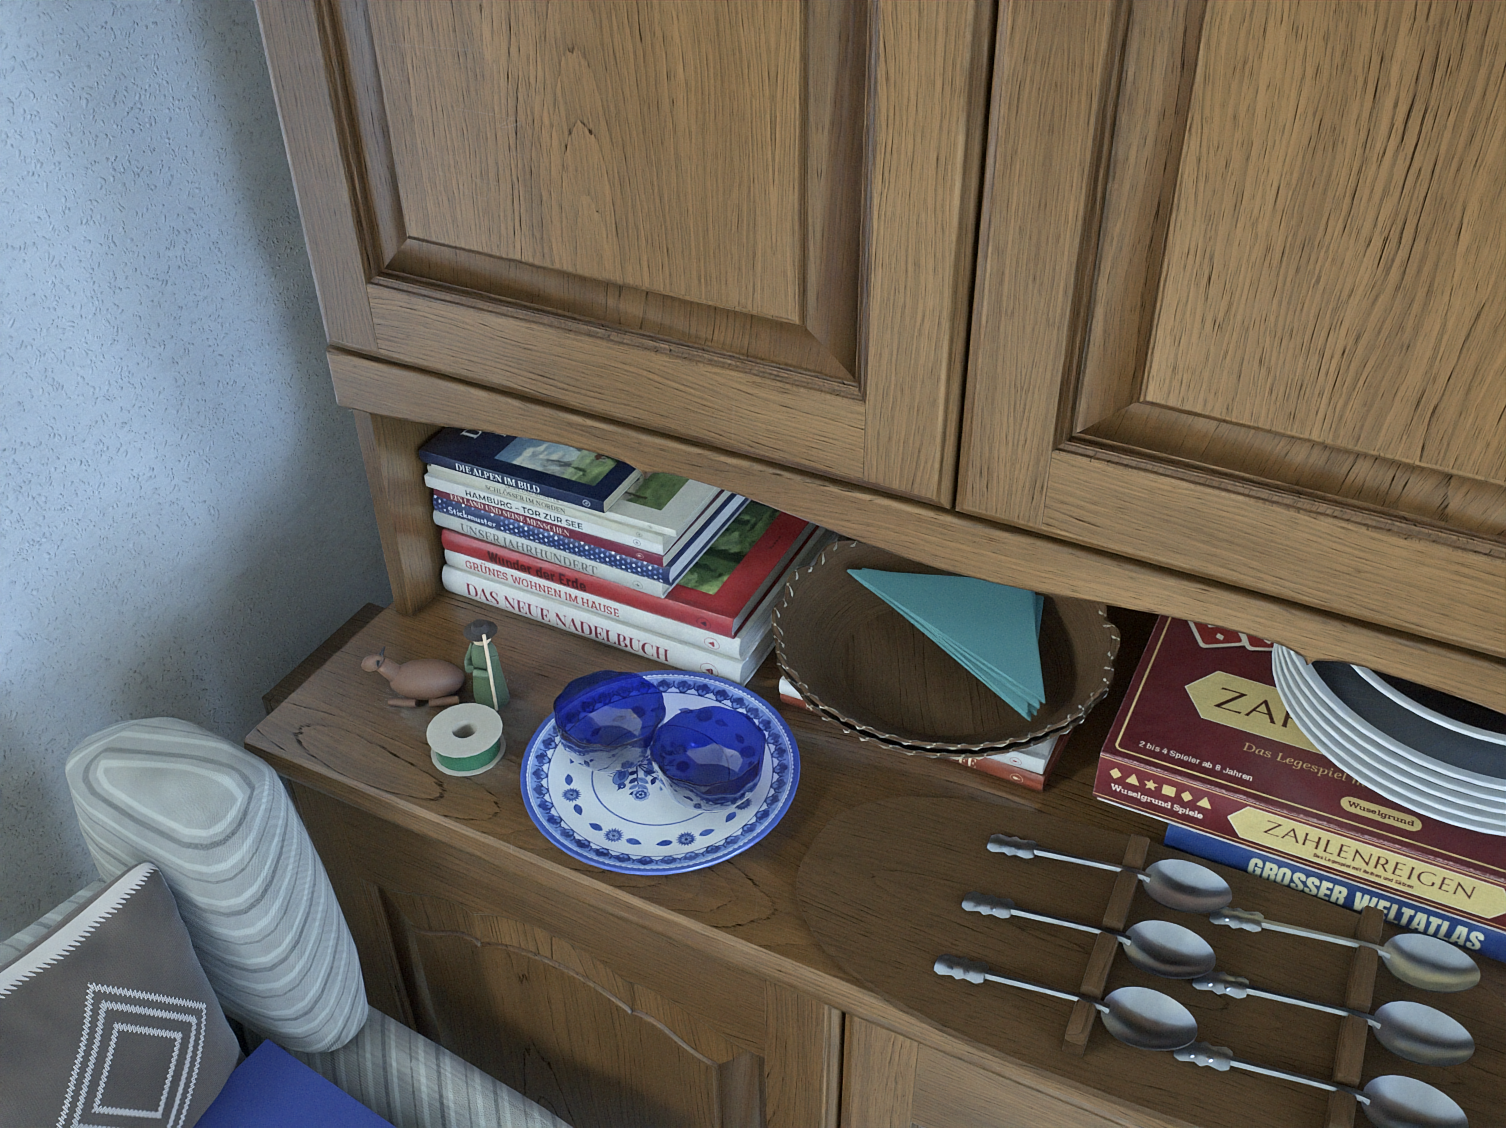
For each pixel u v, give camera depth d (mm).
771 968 1044
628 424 1069
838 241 891
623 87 893
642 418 1043
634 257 965
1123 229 801
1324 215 737
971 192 828
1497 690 846
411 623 1351
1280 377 798
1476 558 802
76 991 1038
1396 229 724
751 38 833
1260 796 1034
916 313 885
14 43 1202
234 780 1083
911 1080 1075
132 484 1455
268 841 1103
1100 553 932
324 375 1677
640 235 952
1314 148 721
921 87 800
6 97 1209
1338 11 680
